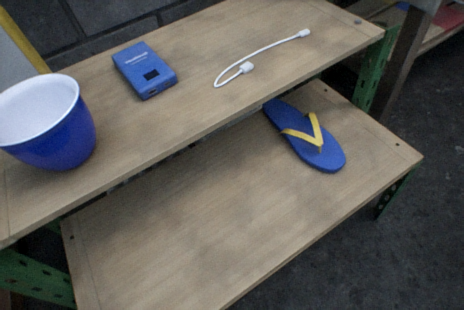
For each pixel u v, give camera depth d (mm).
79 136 339
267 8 575
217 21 567
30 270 392
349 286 665
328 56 459
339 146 559
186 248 486
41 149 312
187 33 552
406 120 941
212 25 560
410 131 912
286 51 480
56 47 654
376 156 553
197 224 510
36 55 404
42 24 612
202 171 579
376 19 890
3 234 329
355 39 479
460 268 661
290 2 579
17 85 353
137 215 535
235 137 624
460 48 1127
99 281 469
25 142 298
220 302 430
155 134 398
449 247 691
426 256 685
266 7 578
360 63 825
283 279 690
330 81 1097
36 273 401
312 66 449
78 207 881
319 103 657
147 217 530
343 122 615
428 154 854
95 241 513
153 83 434
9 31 356
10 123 352
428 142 879
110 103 450
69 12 629
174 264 472
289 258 473
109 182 359
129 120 422
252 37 518
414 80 1049
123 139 399
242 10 582
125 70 462
